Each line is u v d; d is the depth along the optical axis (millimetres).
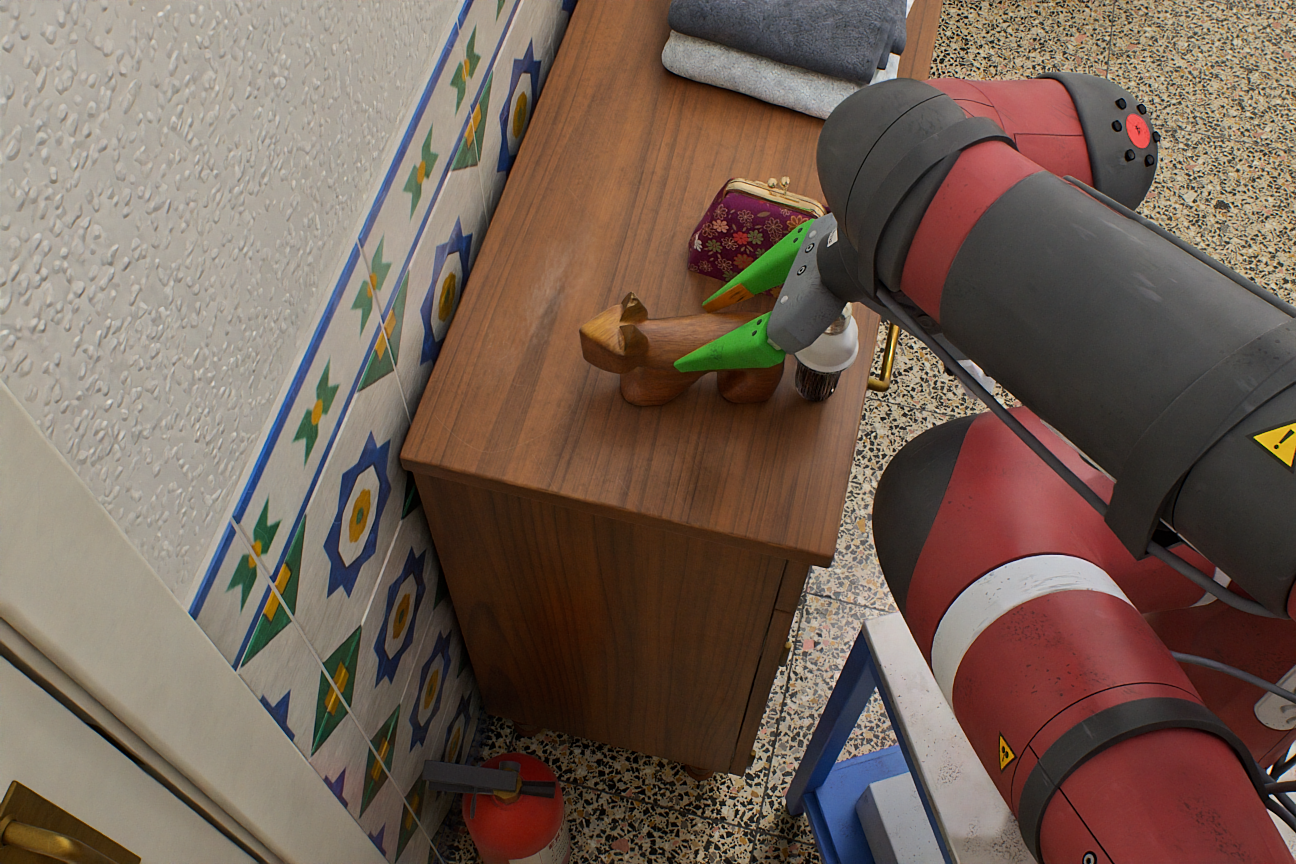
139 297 576
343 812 1053
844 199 598
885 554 748
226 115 617
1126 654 590
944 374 1951
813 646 1737
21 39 457
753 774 1652
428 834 1435
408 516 1064
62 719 597
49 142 486
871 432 1900
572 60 1161
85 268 529
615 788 1641
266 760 844
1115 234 498
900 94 590
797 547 932
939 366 1957
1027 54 2277
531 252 1056
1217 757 547
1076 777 547
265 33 638
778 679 1714
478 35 961
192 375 643
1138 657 589
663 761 1659
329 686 959
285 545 805
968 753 1033
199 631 695
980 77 2248
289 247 724
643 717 1416
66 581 548
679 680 1280
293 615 851
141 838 712
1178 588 742
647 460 965
